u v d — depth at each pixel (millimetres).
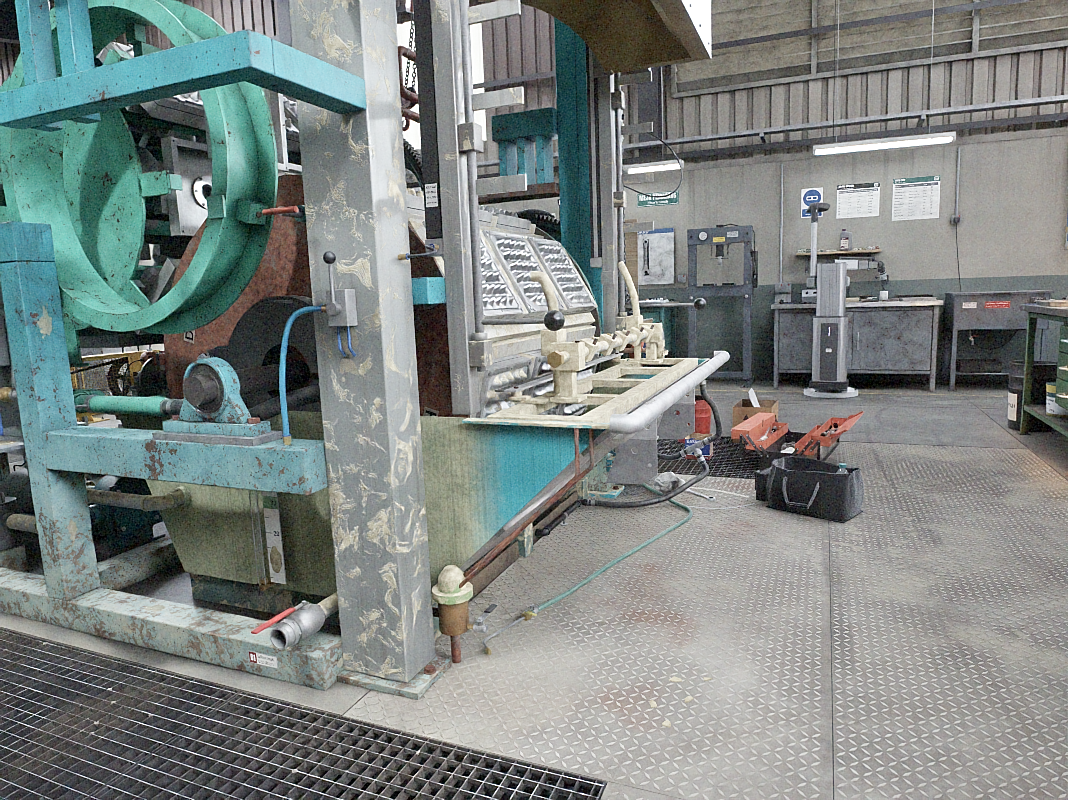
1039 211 6402
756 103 7427
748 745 1560
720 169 7437
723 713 1683
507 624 2186
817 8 7064
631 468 2386
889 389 6641
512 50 8376
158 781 1506
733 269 7544
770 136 7441
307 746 1622
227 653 1962
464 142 1792
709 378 7824
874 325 6495
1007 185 6468
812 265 6329
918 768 1456
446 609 1907
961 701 1686
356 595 1847
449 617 1909
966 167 6573
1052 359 6540
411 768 1556
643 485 3365
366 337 1708
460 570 1933
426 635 1912
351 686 1859
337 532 1839
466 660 1978
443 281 1866
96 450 2048
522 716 1700
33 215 2260
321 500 2103
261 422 1873
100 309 2166
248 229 2053
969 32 6608
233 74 1319
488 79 8550
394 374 1741
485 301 2106
